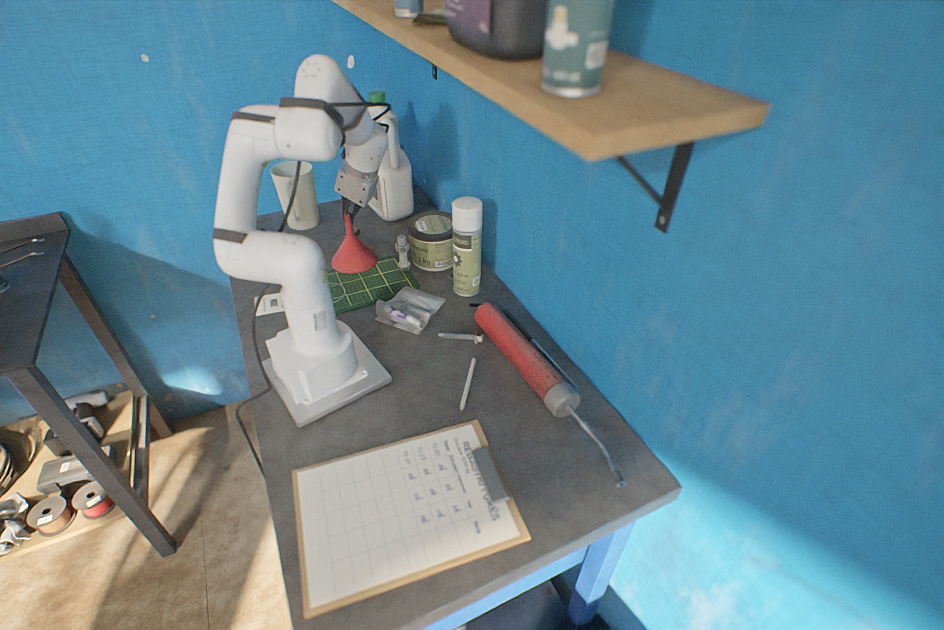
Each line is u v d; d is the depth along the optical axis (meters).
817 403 0.539
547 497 0.764
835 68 0.436
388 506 0.745
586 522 0.734
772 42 0.479
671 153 0.627
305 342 0.849
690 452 0.749
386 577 0.667
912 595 0.501
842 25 0.423
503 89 0.535
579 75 0.498
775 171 0.511
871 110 0.420
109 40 1.223
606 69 0.590
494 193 1.113
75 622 1.428
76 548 1.589
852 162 0.444
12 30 1.141
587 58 0.488
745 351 0.606
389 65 1.532
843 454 0.527
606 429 0.863
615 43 0.662
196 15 1.267
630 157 0.695
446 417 0.881
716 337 0.642
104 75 1.259
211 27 1.294
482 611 0.954
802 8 0.447
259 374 0.957
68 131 1.294
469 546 0.700
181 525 1.650
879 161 0.425
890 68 0.401
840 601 0.581
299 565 0.684
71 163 1.337
